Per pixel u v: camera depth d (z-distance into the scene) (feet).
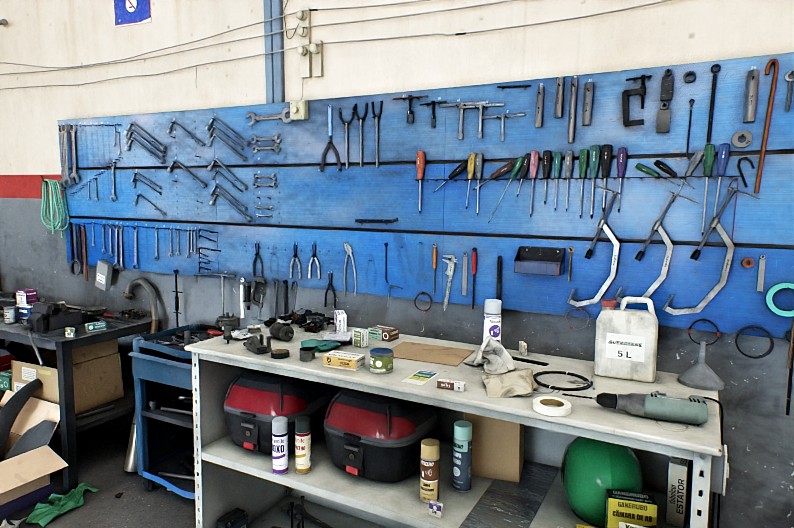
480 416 6.737
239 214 9.602
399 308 8.497
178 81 10.211
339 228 8.747
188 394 10.197
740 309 6.233
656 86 6.399
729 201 6.110
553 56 7.069
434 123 7.687
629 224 6.672
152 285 11.119
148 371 9.052
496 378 5.725
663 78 6.303
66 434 9.532
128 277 11.437
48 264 12.678
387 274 8.324
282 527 8.415
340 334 7.587
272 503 8.963
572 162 6.859
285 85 9.089
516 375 5.658
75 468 9.711
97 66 11.205
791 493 6.357
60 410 9.541
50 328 9.592
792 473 6.332
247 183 9.445
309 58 8.744
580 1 6.862
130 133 10.629
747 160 6.054
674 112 6.340
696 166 6.220
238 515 7.980
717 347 6.537
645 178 6.543
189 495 9.065
